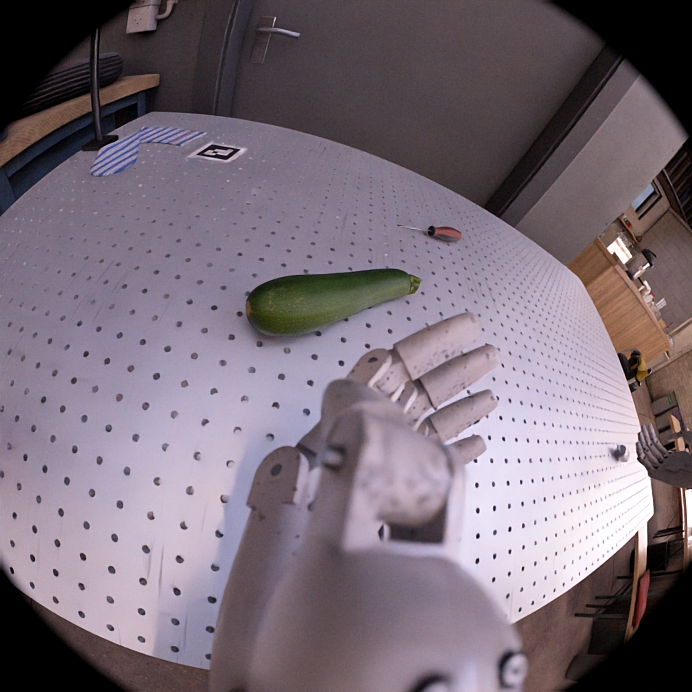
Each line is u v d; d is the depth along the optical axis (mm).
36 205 193
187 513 143
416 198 495
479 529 202
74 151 341
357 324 271
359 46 442
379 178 488
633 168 430
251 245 278
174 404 176
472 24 320
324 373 232
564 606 816
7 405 108
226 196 309
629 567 1075
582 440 320
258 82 539
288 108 621
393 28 382
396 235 385
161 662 353
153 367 182
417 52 437
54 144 266
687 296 1878
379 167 527
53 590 64
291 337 239
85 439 135
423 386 97
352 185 430
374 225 379
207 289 233
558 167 547
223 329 219
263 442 187
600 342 559
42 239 181
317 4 326
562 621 755
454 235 418
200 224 270
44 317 154
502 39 332
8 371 118
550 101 445
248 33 392
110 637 67
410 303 315
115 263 209
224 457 172
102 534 110
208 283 236
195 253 248
